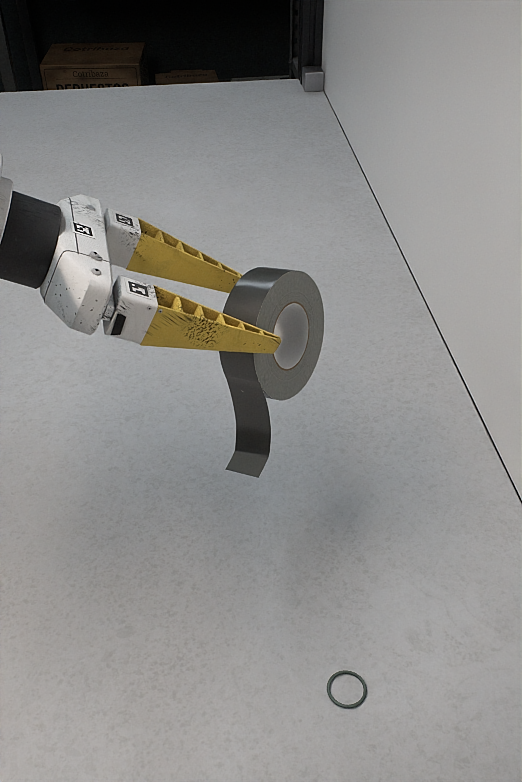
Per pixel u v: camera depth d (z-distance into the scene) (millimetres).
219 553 659
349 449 753
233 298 530
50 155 1281
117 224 512
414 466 735
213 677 573
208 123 1379
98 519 689
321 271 1000
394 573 642
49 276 452
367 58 1138
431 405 801
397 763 525
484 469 731
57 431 776
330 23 1387
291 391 568
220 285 557
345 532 675
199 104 1449
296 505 699
